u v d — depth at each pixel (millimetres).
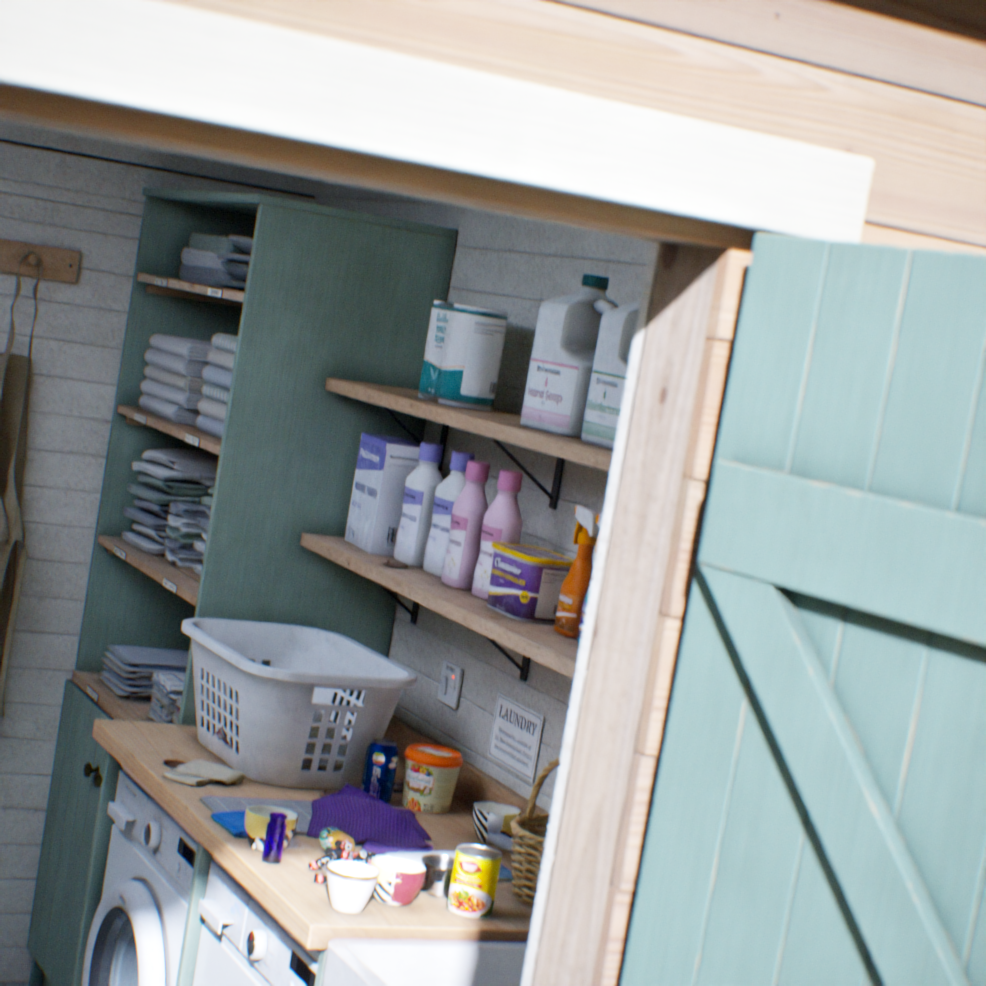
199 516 4874
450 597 3862
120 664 5031
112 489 5193
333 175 1719
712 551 1778
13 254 5018
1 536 4941
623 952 1905
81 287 5121
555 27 1730
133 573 5250
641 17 1757
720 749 1777
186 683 4450
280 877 3426
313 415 4467
